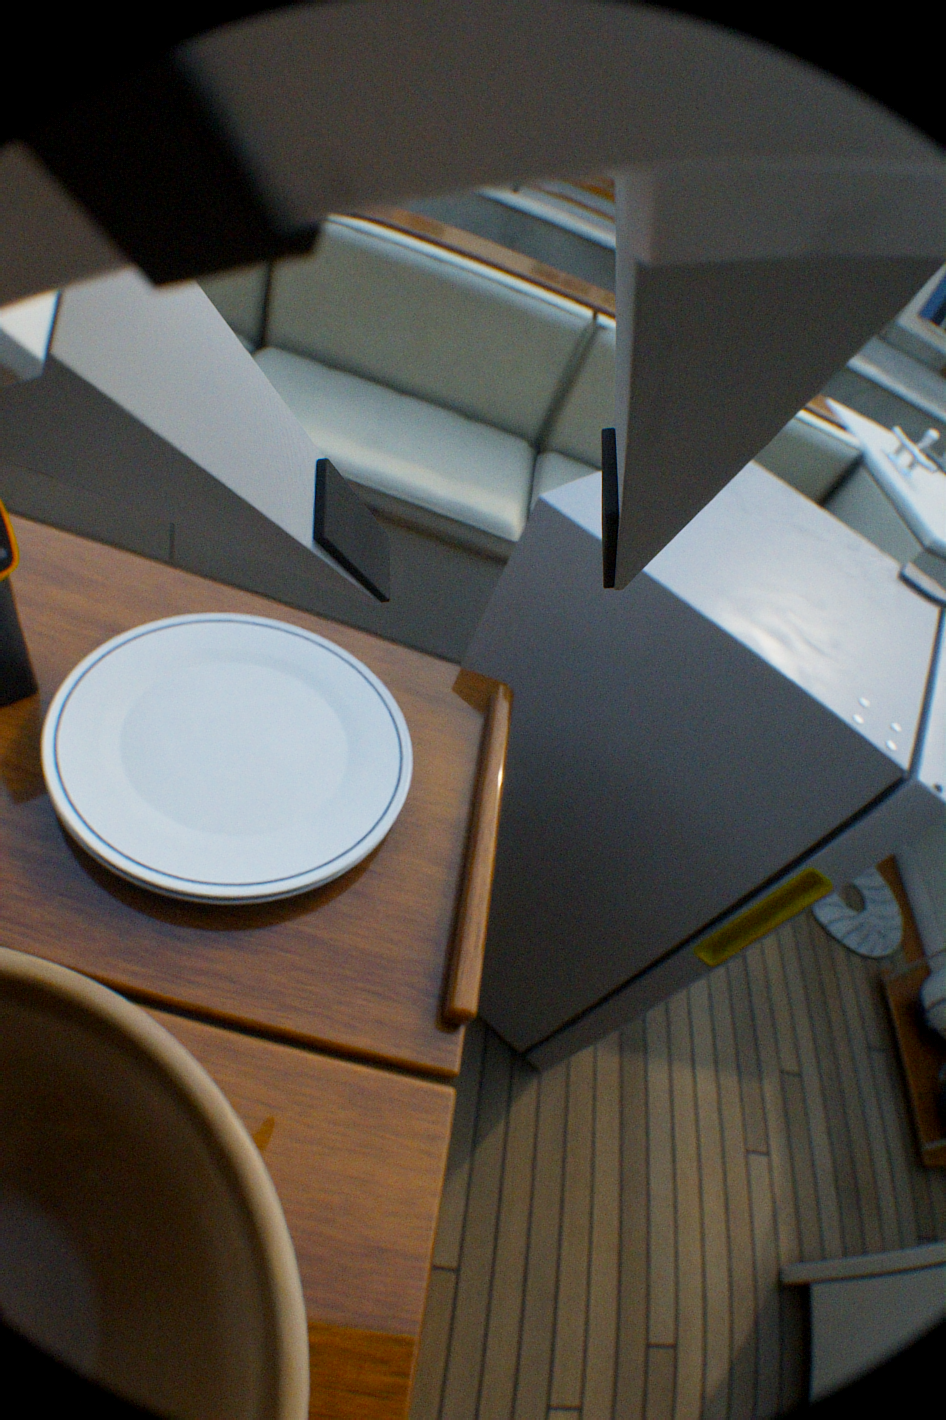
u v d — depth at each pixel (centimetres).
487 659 73.3
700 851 68.0
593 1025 94.2
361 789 46.5
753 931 69.3
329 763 47.6
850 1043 136.0
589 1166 103.5
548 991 96.9
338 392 148.8
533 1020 103.3
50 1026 24.8
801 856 62.9
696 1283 95.7
